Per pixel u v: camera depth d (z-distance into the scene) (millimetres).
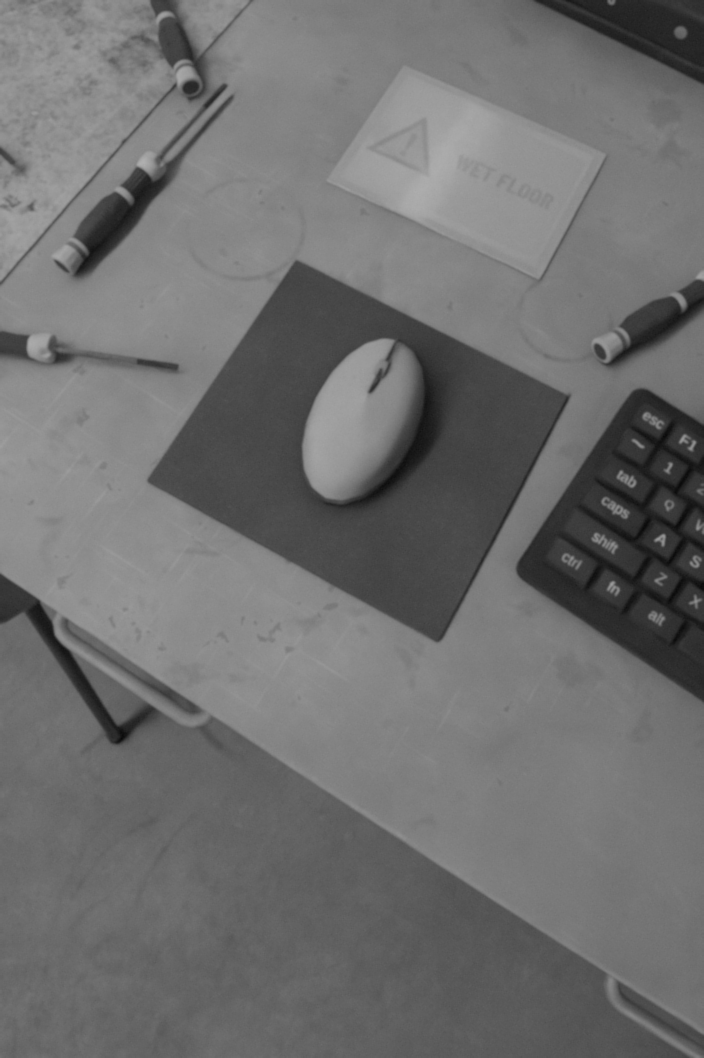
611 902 419
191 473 477
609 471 461
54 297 511
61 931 1075
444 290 517
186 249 522
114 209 511
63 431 486
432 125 551
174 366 490
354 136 550
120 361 490
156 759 1140
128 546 467
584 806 432
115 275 516
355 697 446
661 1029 486
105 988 1057
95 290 513
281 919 1086
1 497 473
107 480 478
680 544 457
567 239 530
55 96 553
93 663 542
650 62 574
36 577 461
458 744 440
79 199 531
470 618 459
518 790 434
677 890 421
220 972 1066
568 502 463
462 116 553
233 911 1087
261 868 1103
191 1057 1036
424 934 1084
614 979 493
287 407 489
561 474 484
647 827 429
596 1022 1057
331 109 556
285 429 485
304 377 495
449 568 464
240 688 446
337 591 462
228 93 558
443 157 543
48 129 545
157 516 472
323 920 1086
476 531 470
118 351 501
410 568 463
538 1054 1045
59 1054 1034
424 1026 1052
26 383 494
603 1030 1054
